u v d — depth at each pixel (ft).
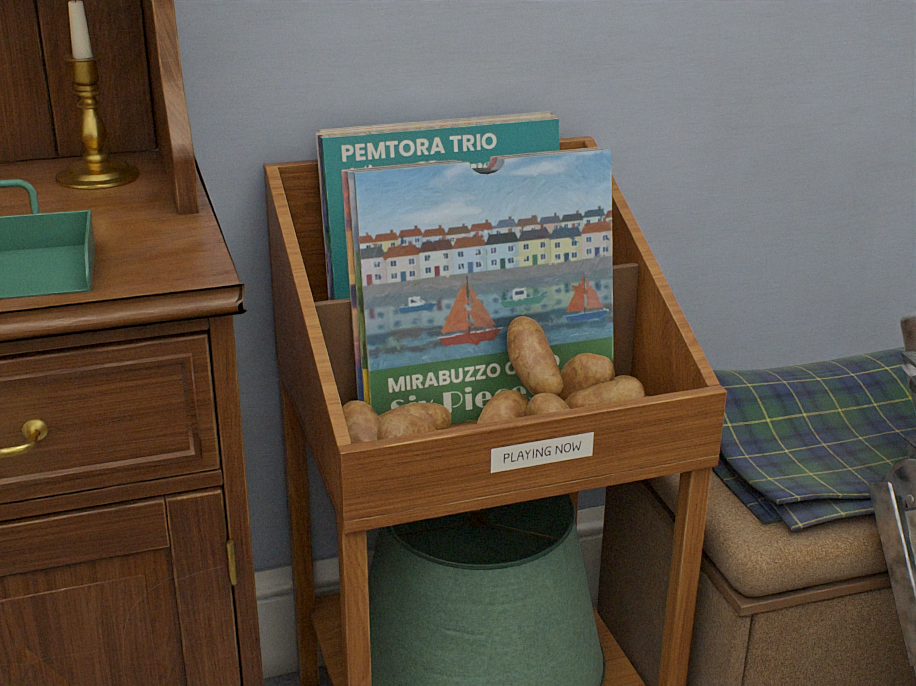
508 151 4.903
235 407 3.571
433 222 4.367
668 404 4.231
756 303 5.996
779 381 5.371
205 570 3.775
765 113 5.537
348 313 4.420
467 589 4.664
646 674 5.551
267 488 5.526
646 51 5.204
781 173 5.709
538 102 5.141
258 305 5.120
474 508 4.147
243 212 4.921
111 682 3.848
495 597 4.674
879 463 4.968
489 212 4.427
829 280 6.086
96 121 4.142
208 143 4.753
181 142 3.812
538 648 4.791
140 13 4.334
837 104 5.645
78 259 3.507
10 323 3.199
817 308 6.139
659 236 5.636
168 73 3.858
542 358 4.380
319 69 4.771
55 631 3.699
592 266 4.621
